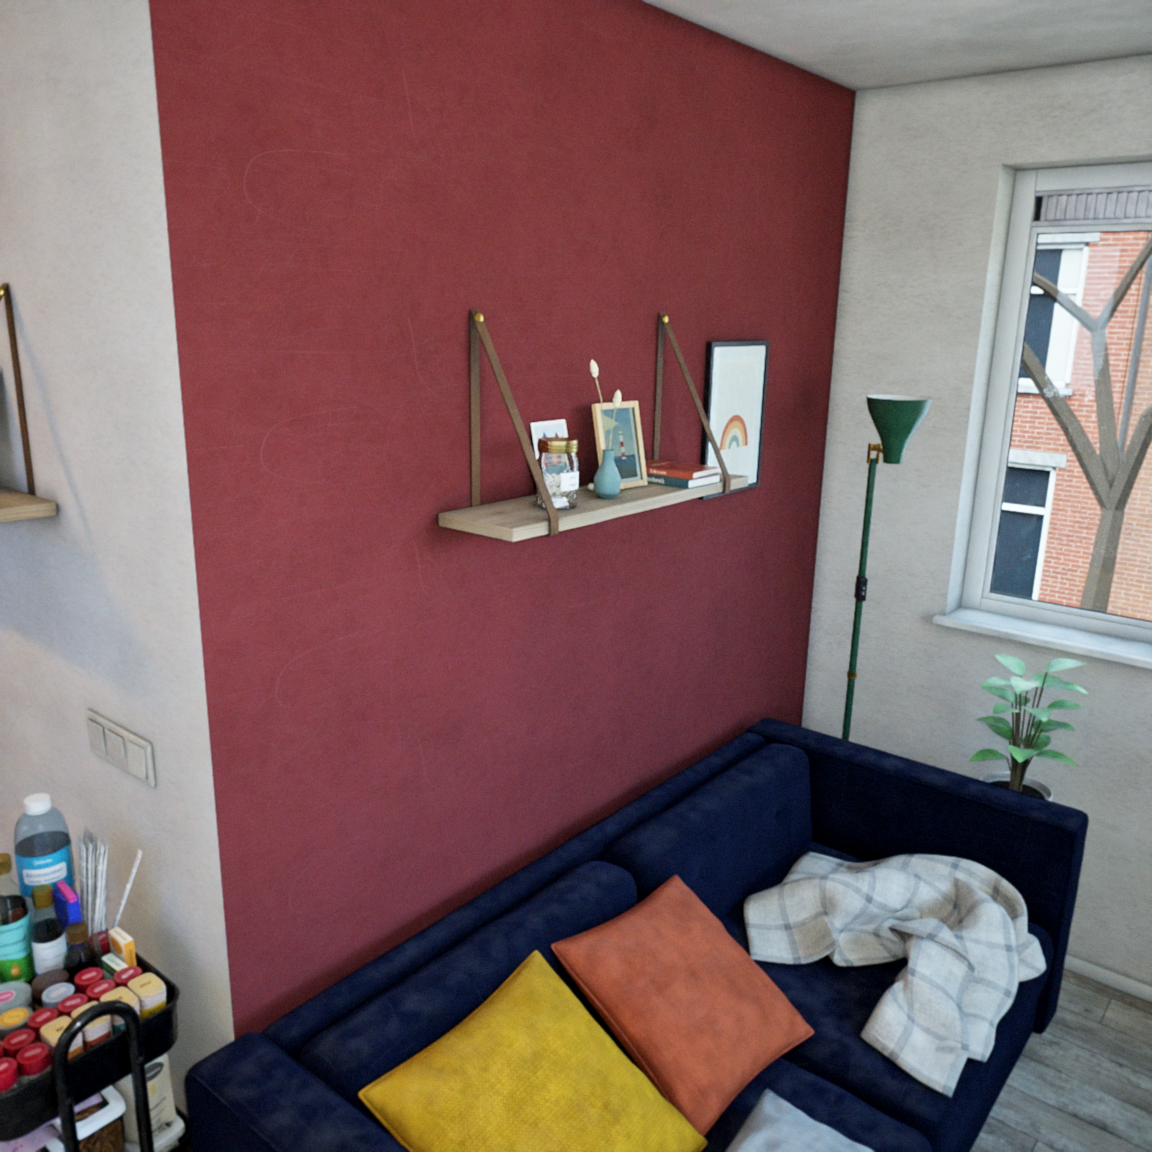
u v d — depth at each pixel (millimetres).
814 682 3217
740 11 2063
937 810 2477
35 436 1718
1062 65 2450
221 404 1443
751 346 2553
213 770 1544
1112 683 2647
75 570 1719
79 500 1658
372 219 1590
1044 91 2485
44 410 1677
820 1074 1900
